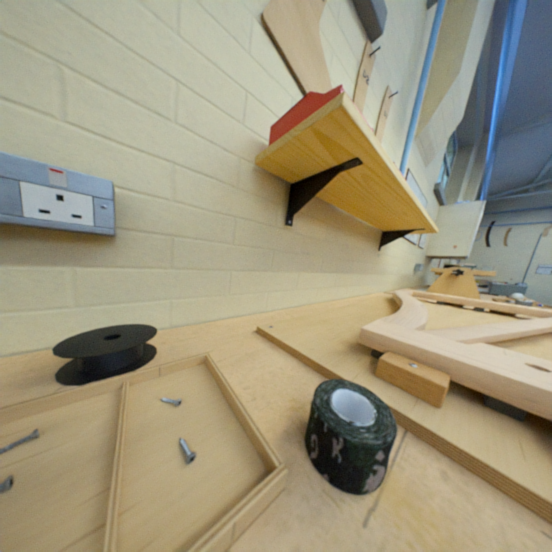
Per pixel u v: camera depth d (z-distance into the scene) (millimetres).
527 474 114
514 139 2904
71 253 225
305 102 270
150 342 266
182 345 264
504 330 318
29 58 179
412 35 666
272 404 169
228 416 148
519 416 155
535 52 1774
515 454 126
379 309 549
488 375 162
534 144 3053
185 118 272
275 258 456
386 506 103
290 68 364
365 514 99
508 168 3690
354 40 472
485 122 2540
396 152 797
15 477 100
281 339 282
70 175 187
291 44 349
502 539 93
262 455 117
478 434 140
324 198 498
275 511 97
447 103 859
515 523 100
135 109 235
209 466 112
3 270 195
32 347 221
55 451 114
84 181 194
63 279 226
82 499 93
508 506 107
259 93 338
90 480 101
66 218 191
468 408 166
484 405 172
